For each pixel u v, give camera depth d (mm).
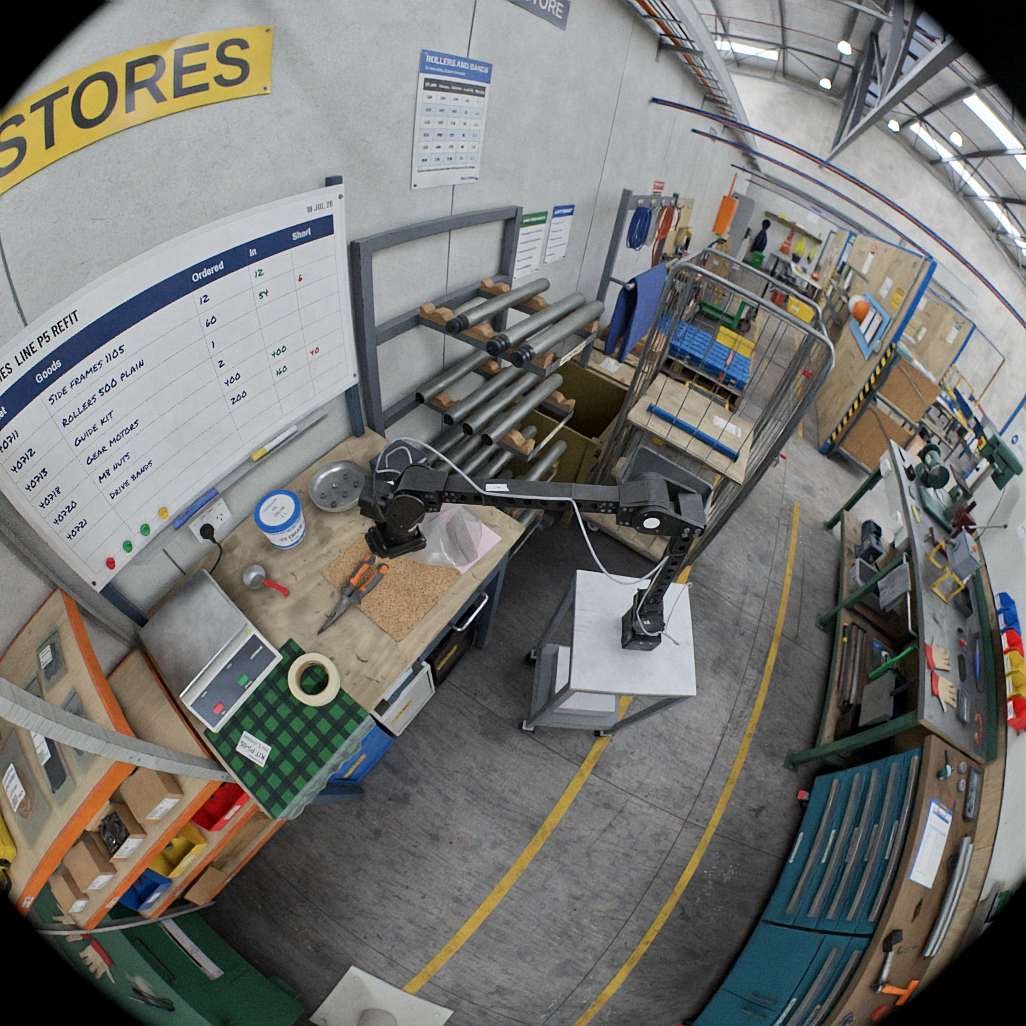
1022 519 919
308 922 857
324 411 1102
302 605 869
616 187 1822
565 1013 683
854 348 3038
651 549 2026
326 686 761
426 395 1300
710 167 3273
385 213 863
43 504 396
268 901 871
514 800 1364
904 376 2261
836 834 875
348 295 880
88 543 520
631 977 805
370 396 1175
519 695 1663
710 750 1537
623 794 1404
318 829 1151
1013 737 490
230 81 322
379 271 978
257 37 281
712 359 2850
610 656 1005
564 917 1028
